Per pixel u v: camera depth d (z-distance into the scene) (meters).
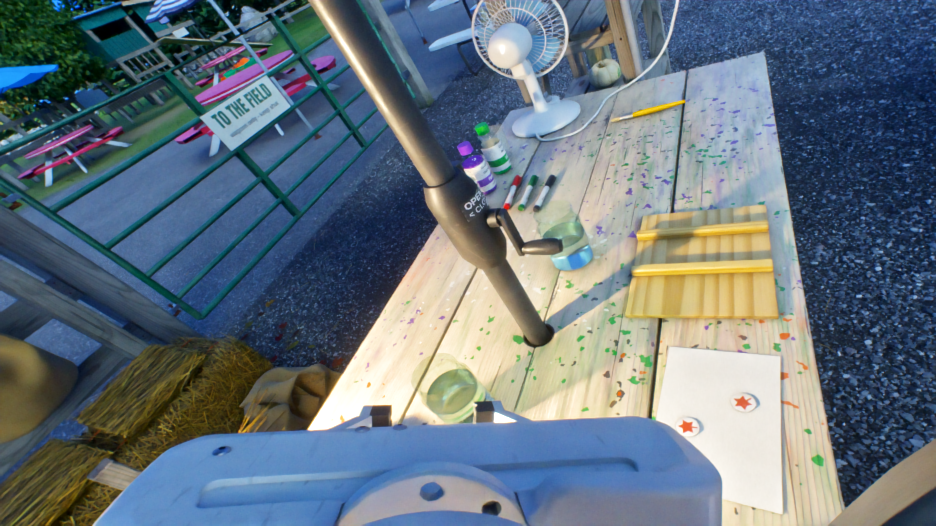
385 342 0.886
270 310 2.626
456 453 0.171
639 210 0.897
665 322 0.679
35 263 1.946
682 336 0.650
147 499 0.142
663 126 1.102
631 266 0.759
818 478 0.469
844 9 2.740
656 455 0.168
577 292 0.793
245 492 0.149
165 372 1.715
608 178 1.022
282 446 0.175
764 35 2.891
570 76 3.626
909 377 1.160
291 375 1.898
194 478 0.154
